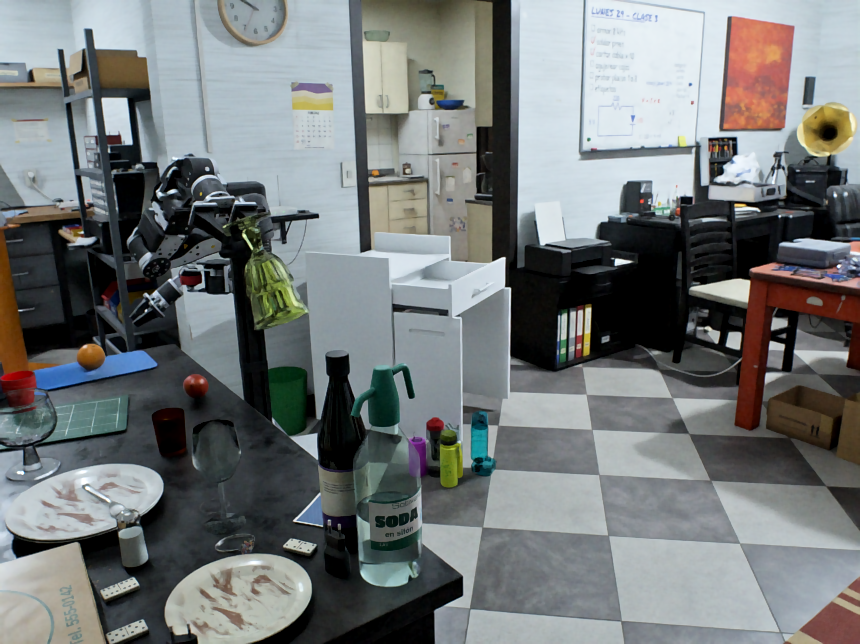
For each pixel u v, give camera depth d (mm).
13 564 925
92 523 1087
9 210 4557
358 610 895
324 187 3259
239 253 1569
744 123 5134
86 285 5072
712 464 2809
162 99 2752
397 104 6509
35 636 789
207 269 1856
